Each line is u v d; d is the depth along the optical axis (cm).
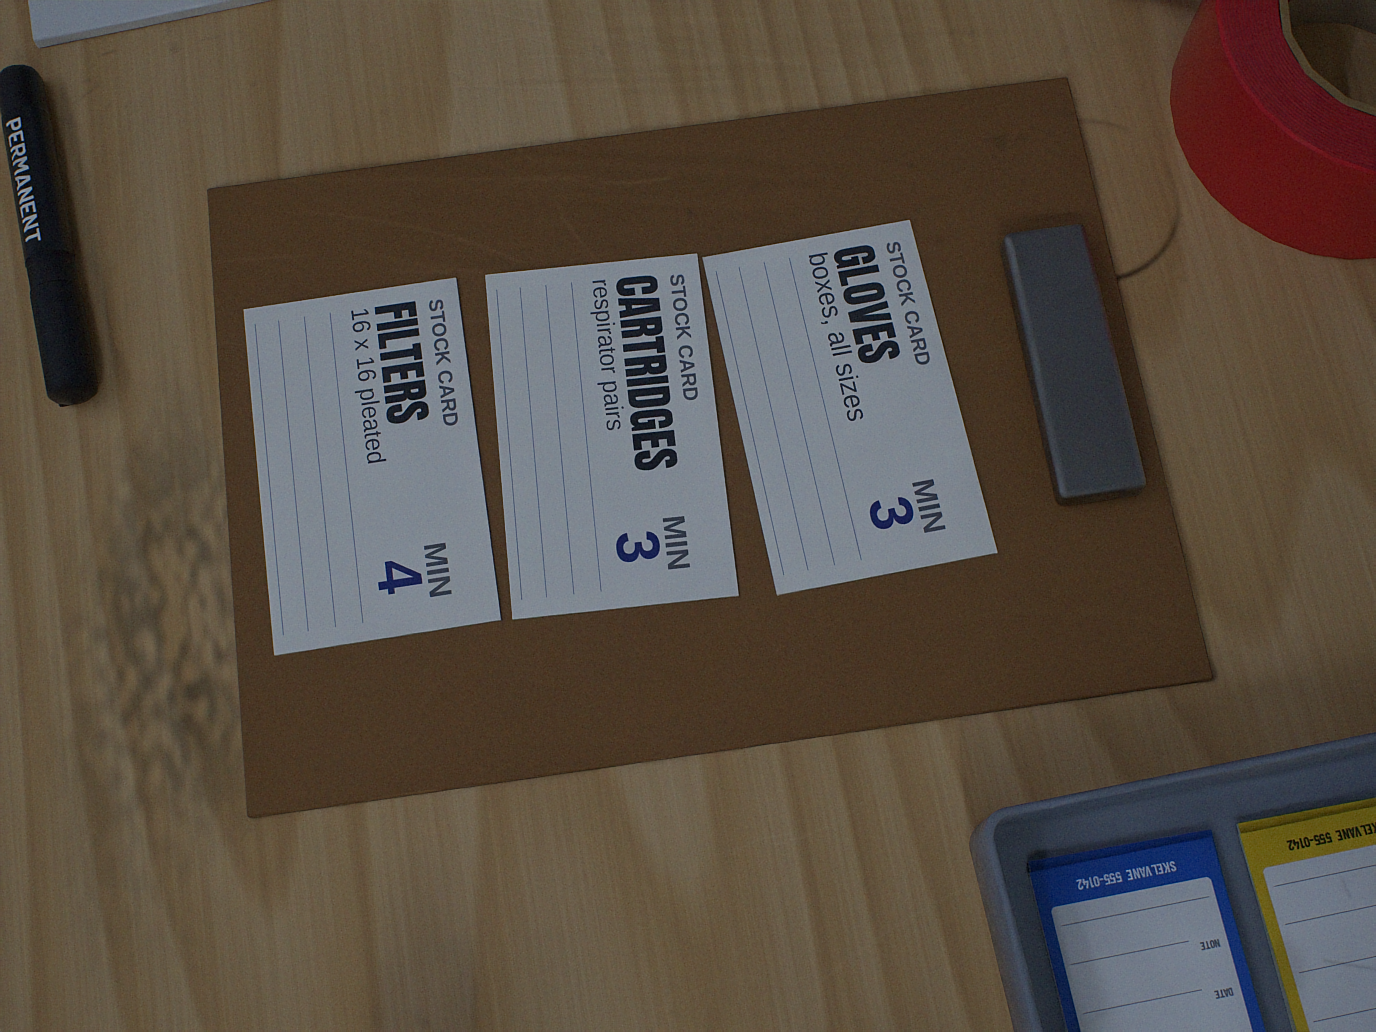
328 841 54.9
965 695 55.8
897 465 58.1
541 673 56.1
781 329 59.7
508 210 61.3
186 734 56.0
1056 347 58.2
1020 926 53.6
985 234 60.9
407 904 54.3
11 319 60.6
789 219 61.1
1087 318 58.5
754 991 53.4
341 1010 53.3
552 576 57.0
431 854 54.7
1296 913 53.2
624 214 61.2
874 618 56.6
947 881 54.3
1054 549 57.3
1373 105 62.8
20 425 59.3
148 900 54.3
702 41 63.8
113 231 61.6
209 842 54.9
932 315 59.8
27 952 53.9
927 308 59.9
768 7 64.3
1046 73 63.3
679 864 54.6
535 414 58.8
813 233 60.9
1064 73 63.3
